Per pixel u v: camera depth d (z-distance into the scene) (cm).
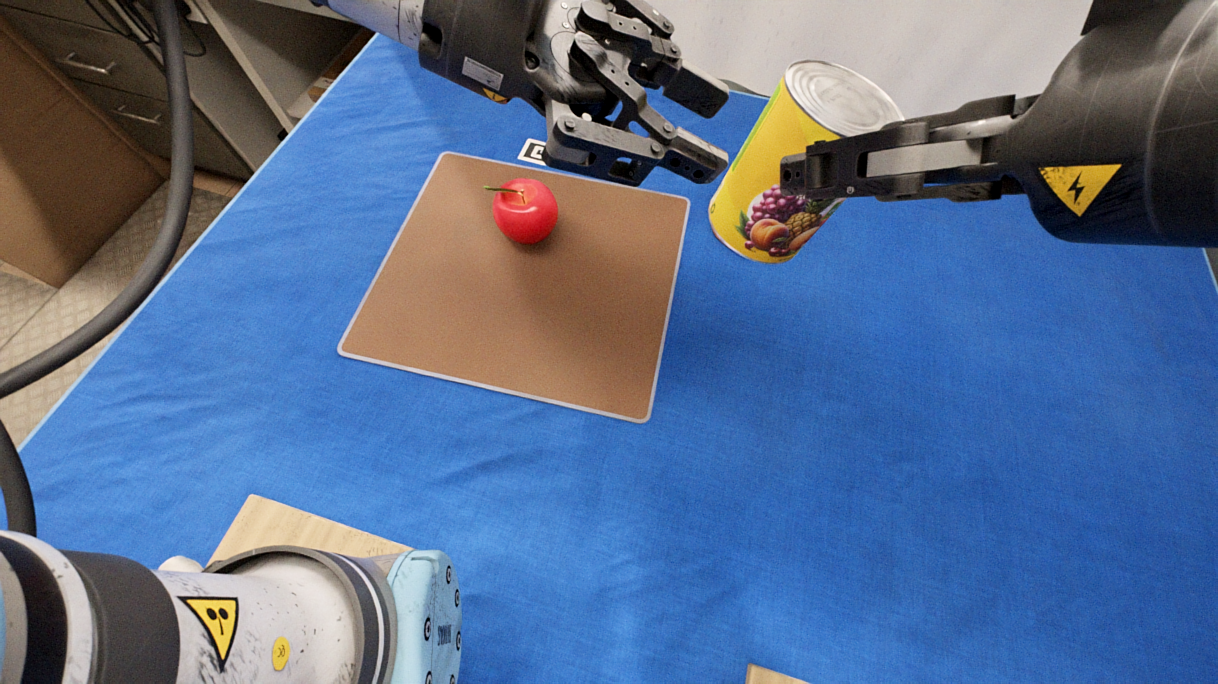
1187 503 45.7
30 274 143.0
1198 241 13.7
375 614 19.6
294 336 50.4
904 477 45.9
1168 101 12.4
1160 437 48.6
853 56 63.3
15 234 137.0
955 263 57.7
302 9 90.5
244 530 40.7
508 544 42.1
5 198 132.9
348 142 63.4
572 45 22.6
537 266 55.1
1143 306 55.8
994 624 40.5
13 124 130.4
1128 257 59.0
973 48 58.2
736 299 54.3
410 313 51.8
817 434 47.5
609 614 39.9
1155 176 13.0
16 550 9.2
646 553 42.1
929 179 19.3
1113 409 49.8
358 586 19.4
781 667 38.7
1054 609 41.2
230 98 139.6
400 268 54.4
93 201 152.6
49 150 139.0
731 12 63.1
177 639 11.3
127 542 41.1
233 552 39.9
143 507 42.4
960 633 40.2
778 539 43.0
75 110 142.1
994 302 55.3
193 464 44.2
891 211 61.1
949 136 17.3
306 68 128.1
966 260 57.9
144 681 10.2
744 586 41.2
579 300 53.3
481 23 20.3
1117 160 13.6
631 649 38.9
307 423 46.3
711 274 55.8
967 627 40.4
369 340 50.2
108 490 43.0
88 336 13.0
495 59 21.4
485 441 46.1
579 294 53.6
